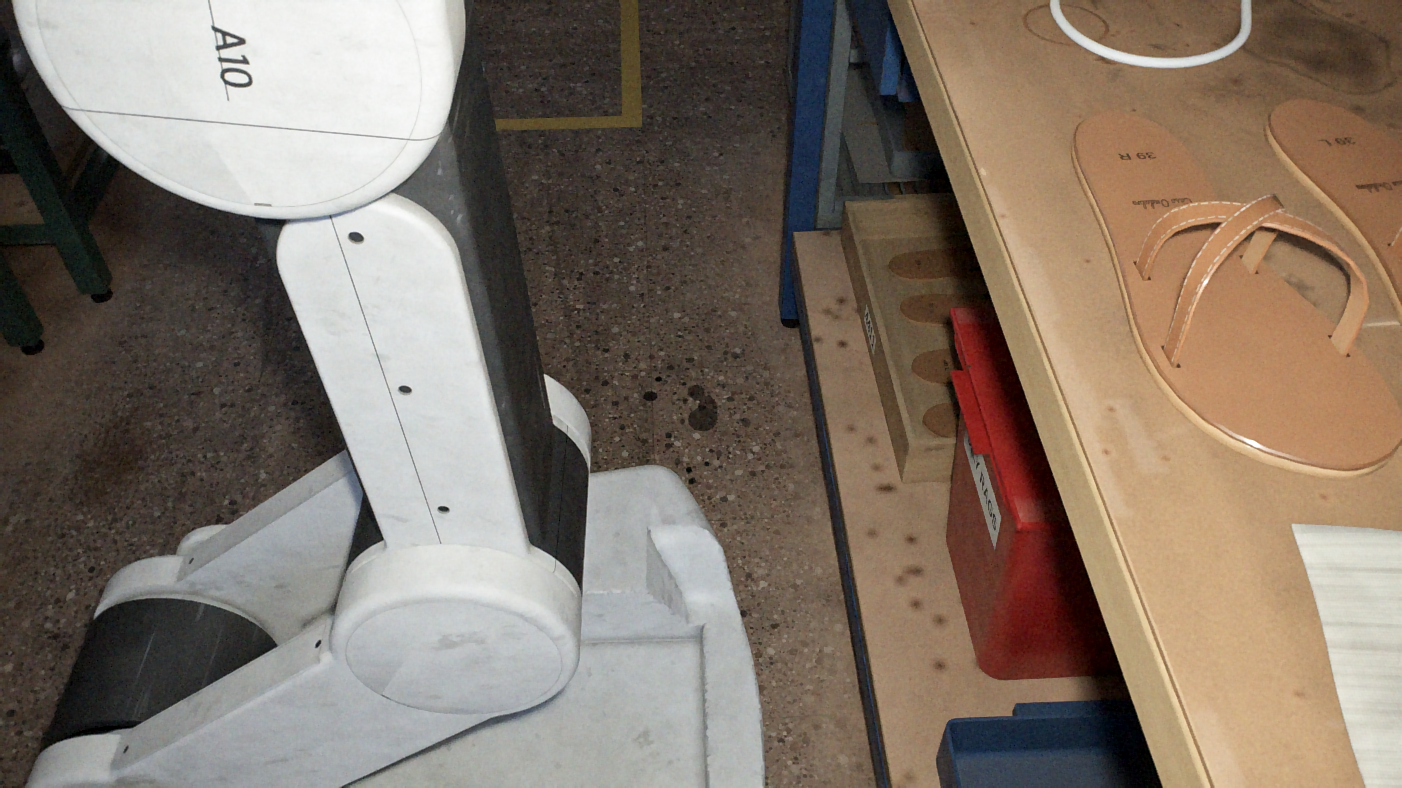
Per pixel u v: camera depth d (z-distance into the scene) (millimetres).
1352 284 485
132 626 907
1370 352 509
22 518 1566
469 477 646
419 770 1001
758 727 1008
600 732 1027
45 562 1516
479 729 1029
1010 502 946
